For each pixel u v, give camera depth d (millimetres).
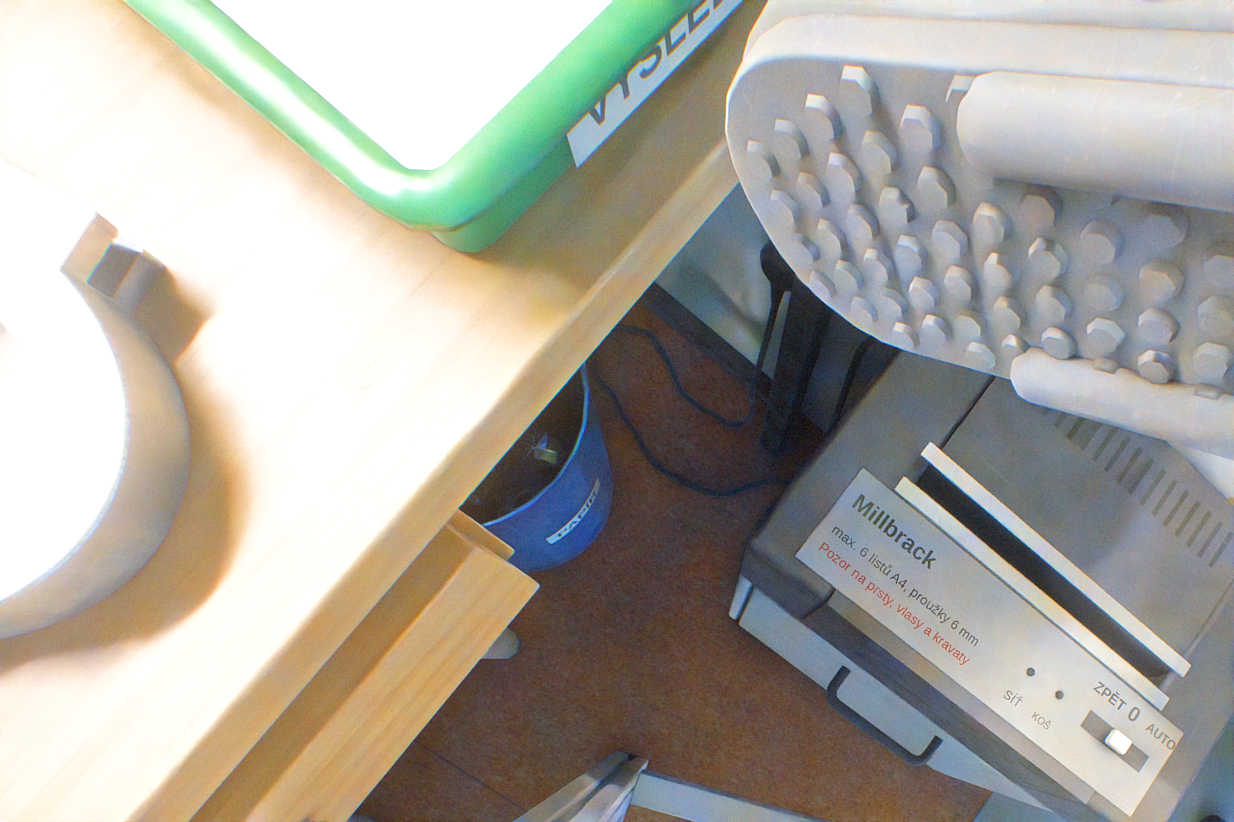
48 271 145
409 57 172
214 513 169
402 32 172
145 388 155
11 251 144
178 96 167
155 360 161
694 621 929
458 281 181
